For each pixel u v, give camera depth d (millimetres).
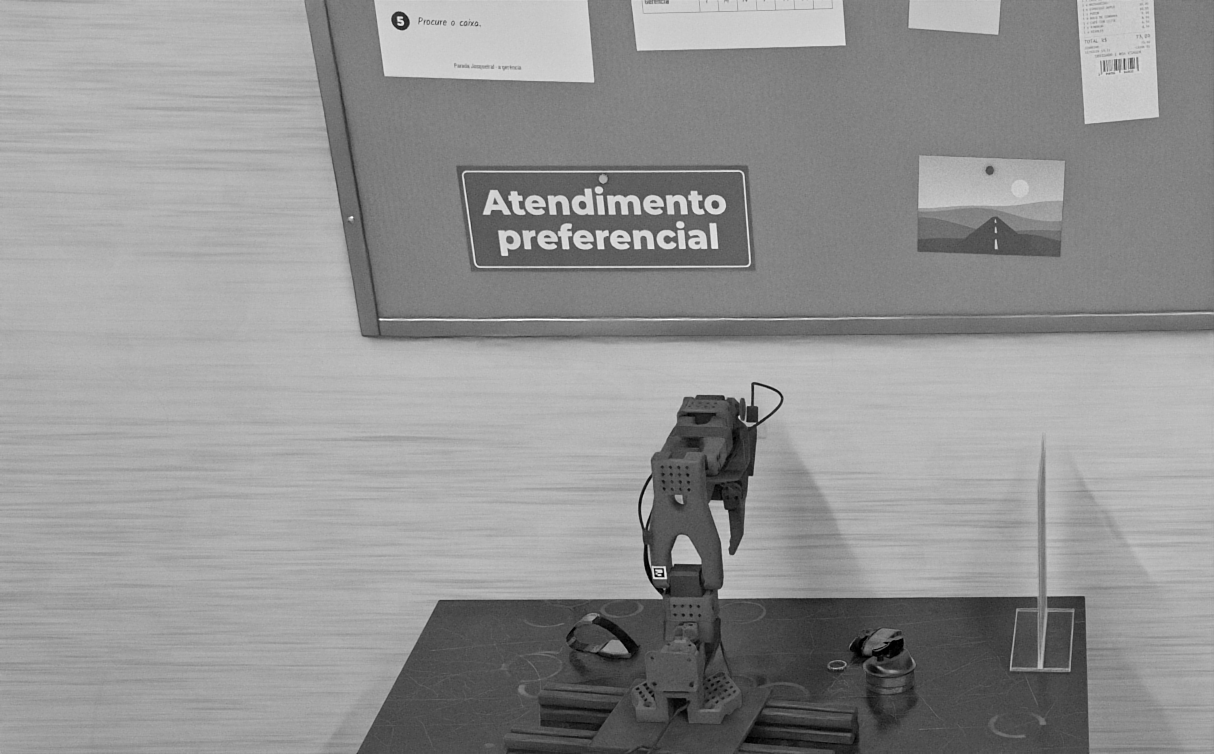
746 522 2686
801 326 2556
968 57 2422
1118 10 2395
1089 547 2686
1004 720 2450
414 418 2642
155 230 2553
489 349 2600
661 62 2436
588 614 2610
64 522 2717
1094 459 2636
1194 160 2463
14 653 2799
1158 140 2455
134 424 2658
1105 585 2708
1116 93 2433
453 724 2472
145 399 2643
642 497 2412
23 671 2810
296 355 2612
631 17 2416
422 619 2759
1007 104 2442
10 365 2631
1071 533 2679
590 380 2613
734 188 2492
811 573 2714
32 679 2814
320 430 2653
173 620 2771
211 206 2538
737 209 2503
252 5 2440
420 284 2556
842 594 2725
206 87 2480
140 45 2463
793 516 2681
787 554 2704
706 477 2506
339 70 2453
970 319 2546
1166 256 2511
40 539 2728
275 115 2490
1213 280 2522
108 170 2525
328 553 2724
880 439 2633
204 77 2475
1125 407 2605
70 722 2840
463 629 2670
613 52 2433
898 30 2412
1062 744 2402
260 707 2822
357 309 2567
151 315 2598
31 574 2750
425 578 2734
